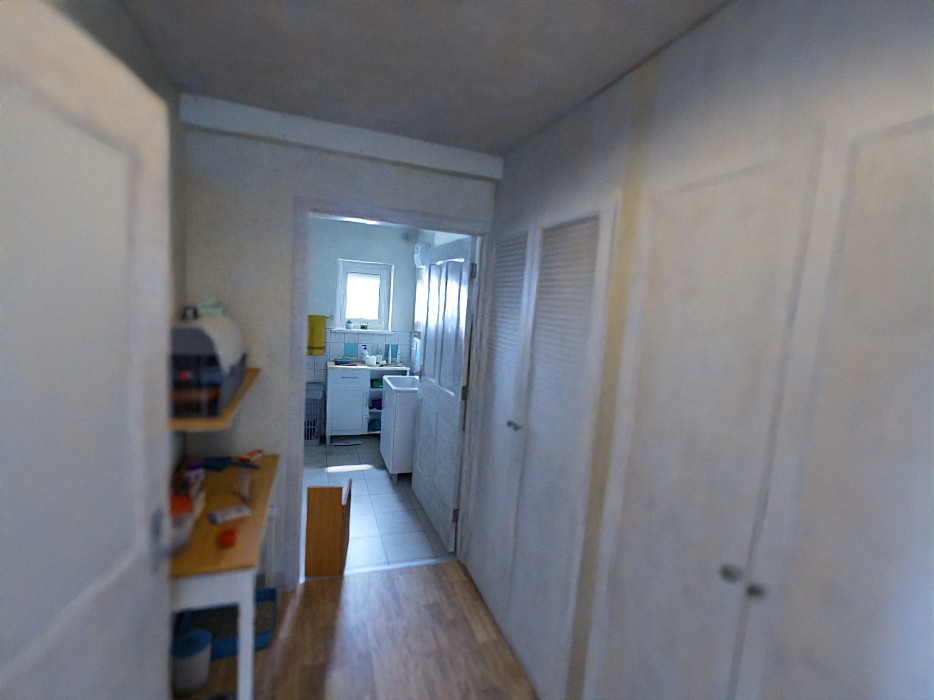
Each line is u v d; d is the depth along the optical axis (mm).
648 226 1269
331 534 2412
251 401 2134
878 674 738
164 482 1031
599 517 1470
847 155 799
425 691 1776
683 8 1097
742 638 959
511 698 1773
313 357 4632
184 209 1920
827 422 823
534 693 1804
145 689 998
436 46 1343
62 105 658
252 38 1374
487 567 2304
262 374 2135
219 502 1645
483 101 1690
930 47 710
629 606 1304
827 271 824
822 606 821
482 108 1752
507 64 1415
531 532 1880
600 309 1467
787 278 893
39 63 608
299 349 2166
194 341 1594
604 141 1509
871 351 762
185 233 1947
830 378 820
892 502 728
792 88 915
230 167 1975
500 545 2175
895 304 732
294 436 2211
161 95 1593
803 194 869
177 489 1516
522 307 2010
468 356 2624
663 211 1226
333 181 2127
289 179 2061
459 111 1796
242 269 2045
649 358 1259
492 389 2326
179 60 1547
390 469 3654
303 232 2102
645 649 1238
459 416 2655
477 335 2516
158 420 988
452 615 2213
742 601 962
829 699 805
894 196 738
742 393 986
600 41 1258
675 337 1172
